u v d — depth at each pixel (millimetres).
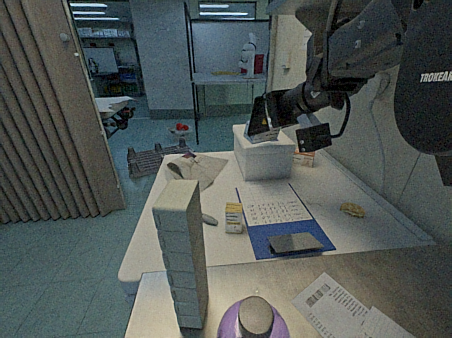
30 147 1419
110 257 1398
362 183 598
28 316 1086
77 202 1651
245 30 3628
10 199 1580
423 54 94
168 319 272
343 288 305
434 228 434
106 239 1535
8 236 1568
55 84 1263
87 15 5175
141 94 6820
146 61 3879
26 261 1376
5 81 1249
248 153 572
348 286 308
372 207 511
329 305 285
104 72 5710
